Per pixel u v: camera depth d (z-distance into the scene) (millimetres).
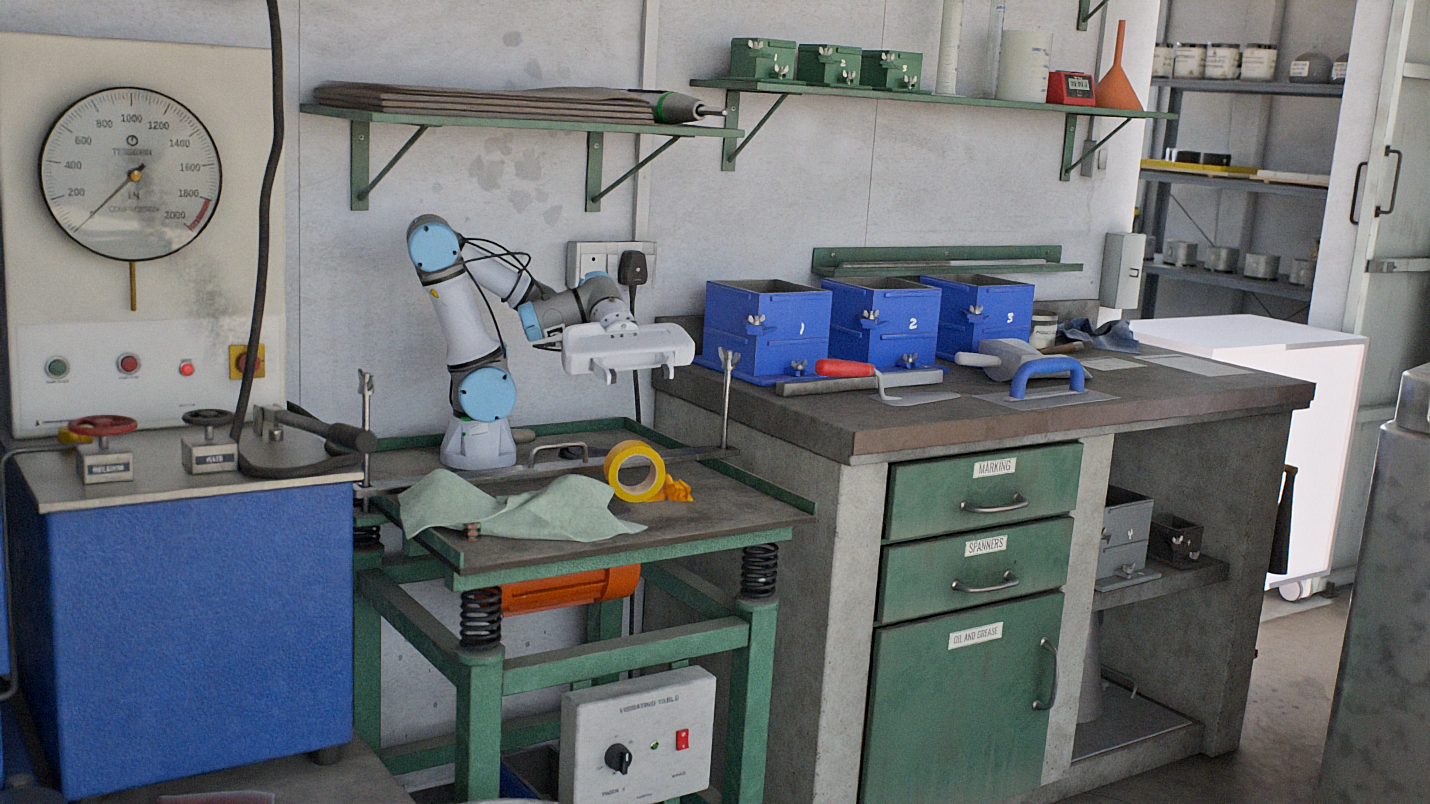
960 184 3005
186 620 1750
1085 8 3091
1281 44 5137
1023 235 3148
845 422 2210
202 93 1905
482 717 1924
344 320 2297
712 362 2574
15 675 1795
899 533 2283
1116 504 2726
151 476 1747
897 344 2644
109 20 1998
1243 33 5184
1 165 1785
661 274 2626
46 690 1757
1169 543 2852
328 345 2291
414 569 2354
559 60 2411
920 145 2916
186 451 1778
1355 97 3887
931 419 2271
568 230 2495
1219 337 3669
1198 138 5474
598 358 2021
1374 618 2317
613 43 2463
